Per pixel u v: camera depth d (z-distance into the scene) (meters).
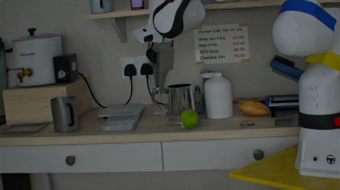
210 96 1.860
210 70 2.040
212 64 2.192
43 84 2.019
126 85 2.266
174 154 1.753
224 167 1.733
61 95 1.981
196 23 1.638
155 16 1.576
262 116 1.844
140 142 1.765
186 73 2.216
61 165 1.826
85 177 2.372
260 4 1.939
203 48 2.184
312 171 1.292
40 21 2.278
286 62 1.892
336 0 1.890
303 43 1.230
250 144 1.706
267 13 2.120
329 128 1.283
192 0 1.633
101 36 2.246
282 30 1.236
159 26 1.572
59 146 1.814
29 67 2.003
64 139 1.794
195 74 2.211
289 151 1.512
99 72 2.275
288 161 1.422
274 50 2.142
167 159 1.759
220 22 2.157
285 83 2.158
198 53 2.191
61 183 2.397
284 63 1.902
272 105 1.805
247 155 1.714
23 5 2.278
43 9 2.267
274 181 1.279
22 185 2.323
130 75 2.221
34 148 1.832
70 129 1.855
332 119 1.285
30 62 1.999
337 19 1.278
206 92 1.872
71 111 1.803
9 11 2.294
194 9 1.615
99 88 2.288
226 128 1.720
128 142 1.759
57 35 2.046
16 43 2.008
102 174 2.356
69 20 2.256
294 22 1.224
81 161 1.811
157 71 1.813
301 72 1.888
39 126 1.970
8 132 1.885
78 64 2.284
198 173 2.284
